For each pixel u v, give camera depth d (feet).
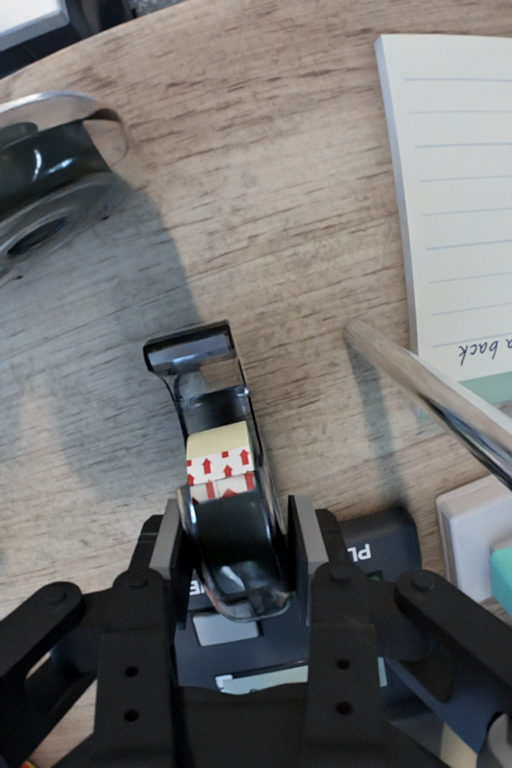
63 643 0.282
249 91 0.466
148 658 0.228
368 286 0.551
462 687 0.246
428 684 0.283
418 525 0.675
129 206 0.496
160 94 0.458
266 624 0.596
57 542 0.629
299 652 0.598
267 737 0.197
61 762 0.178
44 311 0.524
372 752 0.164
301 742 0.194
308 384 0.585
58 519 0.617
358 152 0.499
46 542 0.628
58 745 0.807
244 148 0.487
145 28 0.430
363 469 0.632
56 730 0.787
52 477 0.595
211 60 0.450
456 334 0.554
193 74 0.454
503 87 0.458
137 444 0.590
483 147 0.481
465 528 0.604
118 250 0.511
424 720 0.571
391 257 0.542
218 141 0.482
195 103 0.465
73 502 0.610
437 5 0.443
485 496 0.615
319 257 0.535
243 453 0.424
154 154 0.480
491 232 0.516
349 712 0.199
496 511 0.601
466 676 0.243
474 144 0.479
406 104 0.460
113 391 0.564
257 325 0.555
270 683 0.594
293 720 0.207
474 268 0.528
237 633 0.582
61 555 0.637
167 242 0.514
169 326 0.545
